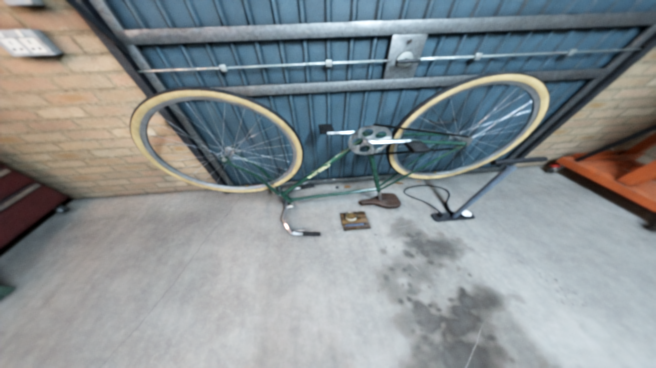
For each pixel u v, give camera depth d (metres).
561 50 0.884
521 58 0.898
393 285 0.927
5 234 1.041
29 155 1.117
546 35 0.825
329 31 0.729
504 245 1.075
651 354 0.713
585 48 0.886
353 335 0.782
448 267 0.988
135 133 0.727
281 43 0.762
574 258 1.006
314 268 1.003
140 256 1.086
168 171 0.908
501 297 0.874
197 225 1.248
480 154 1.431
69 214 1.358
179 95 0.628
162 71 0.785
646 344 0.735
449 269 0.979
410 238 1.127
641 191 1.158
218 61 0.803
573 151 1.527
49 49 0.706
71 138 1.052
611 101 1.160
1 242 1.024
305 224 1.229
